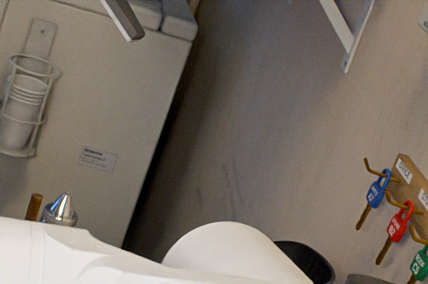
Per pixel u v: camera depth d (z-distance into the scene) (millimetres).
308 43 1430
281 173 1397
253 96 1612
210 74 1904
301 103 1394
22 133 1698
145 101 1781
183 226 1806
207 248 486
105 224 1853
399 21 1154
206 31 2023
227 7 1915
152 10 1733
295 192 1328
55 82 1746
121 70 1755
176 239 1828
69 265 408
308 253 1046
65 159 1798
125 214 1851
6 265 412
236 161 1608
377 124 1140
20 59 1724
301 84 1414
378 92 1159
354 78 1238
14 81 1713
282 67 1512
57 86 1749
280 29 1570
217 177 1685
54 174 1805
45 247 420
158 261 1909
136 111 1785
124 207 1846
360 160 1158
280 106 1475
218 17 1961
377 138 1130
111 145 1801
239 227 510
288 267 456
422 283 948
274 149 1451
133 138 1802
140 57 1751
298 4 1518
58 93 1754
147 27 1736
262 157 1492
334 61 1317
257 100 1587
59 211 837
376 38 1205
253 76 1640
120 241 1869
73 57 1735
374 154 1126
